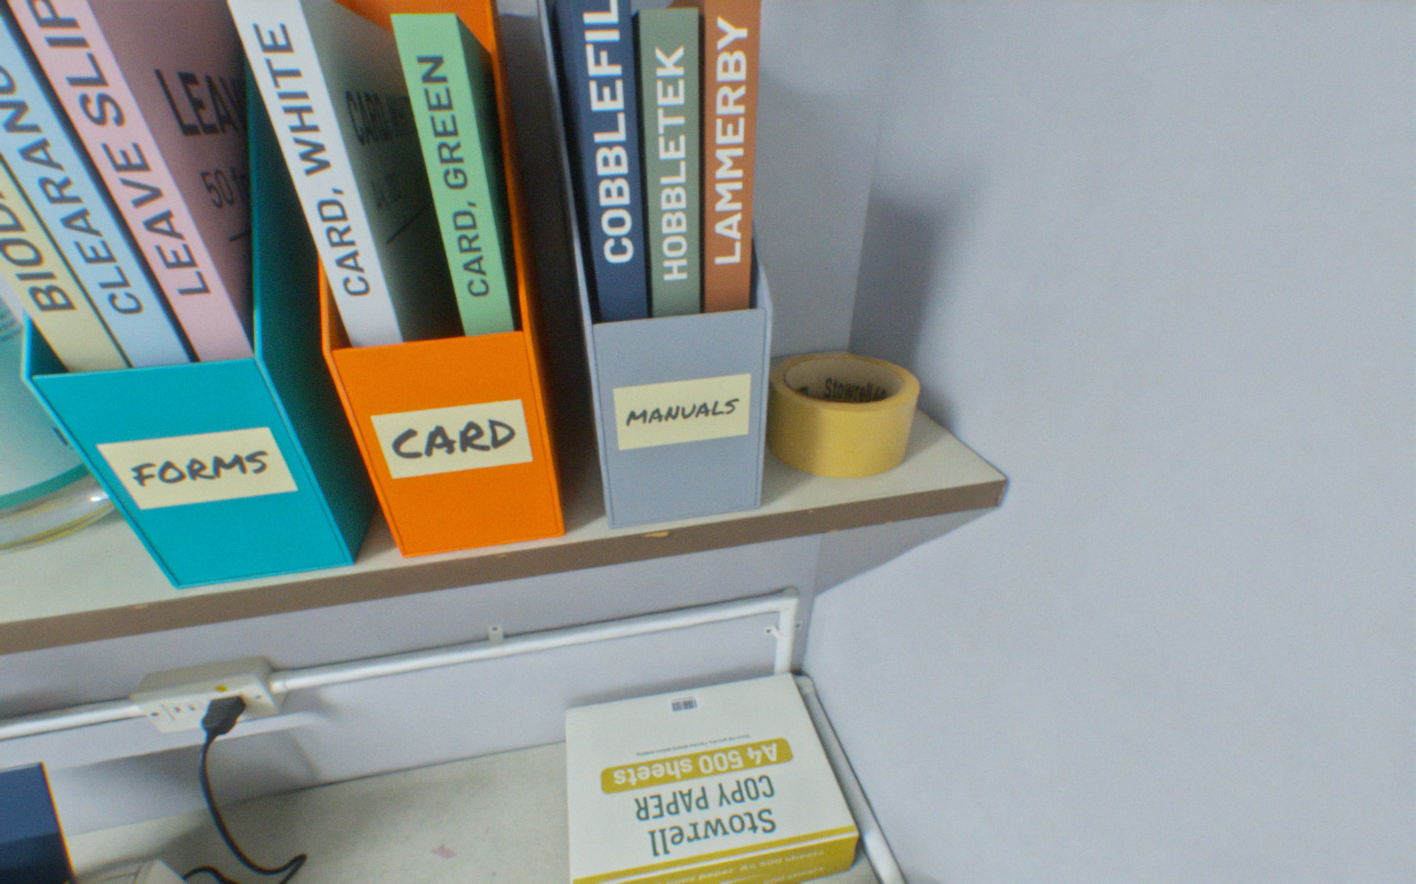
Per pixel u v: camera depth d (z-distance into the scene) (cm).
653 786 64.8
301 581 30.7
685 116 23.8
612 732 70.6
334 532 30.2
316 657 64.9
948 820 49.4
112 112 20.7
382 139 27.9
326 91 21.4
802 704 73.0
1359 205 19.7
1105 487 30.2
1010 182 33.7
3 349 30.8
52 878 52.6
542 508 31.8
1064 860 36.7
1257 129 22.1
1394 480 19.7
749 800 63.1
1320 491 21.6
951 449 39.5
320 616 61.9
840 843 60.2
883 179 46.3
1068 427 31.9
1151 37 25.3
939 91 38.6
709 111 24.1
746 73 23.6
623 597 68.5
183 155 22.9
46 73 20.4
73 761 66.6
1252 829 25.5
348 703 69.8
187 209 22.6
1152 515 27.9
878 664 58.6
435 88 22.0
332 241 24.1
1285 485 22.6
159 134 21.7
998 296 35.8
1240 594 24.6
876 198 47.7
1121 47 26.6
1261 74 21.8
